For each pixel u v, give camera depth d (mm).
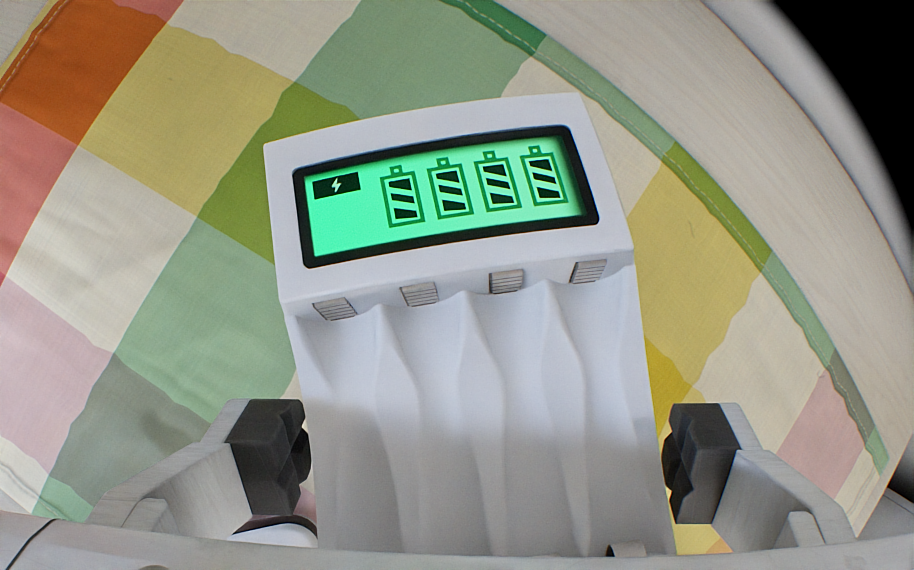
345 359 113
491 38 132
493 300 105
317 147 100
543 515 102
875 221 126
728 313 146
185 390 169
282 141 102
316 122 145
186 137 149
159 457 175
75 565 69
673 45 124
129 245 159
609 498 99
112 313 165
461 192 93
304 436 119
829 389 147
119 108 147
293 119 145
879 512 256
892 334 136
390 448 110
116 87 145
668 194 139
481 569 60
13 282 165
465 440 107
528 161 89
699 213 139
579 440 100
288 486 108
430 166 94
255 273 158
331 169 99
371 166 97
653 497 93
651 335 152
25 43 142
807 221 133
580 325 100
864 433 149
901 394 142
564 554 98
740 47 118
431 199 94
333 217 99
